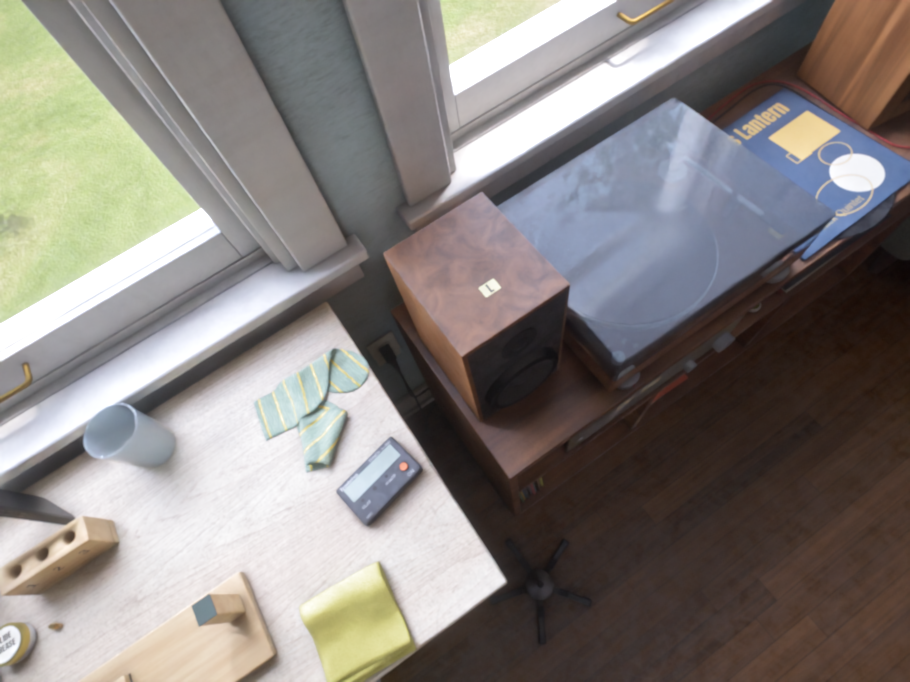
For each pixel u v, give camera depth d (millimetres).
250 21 552
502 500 1429
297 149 680
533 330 695
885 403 1401
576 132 998
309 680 660
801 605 1234
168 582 737
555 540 1370
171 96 564
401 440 778
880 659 1170
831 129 1047
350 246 870
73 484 823
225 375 869
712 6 996
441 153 831
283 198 724
